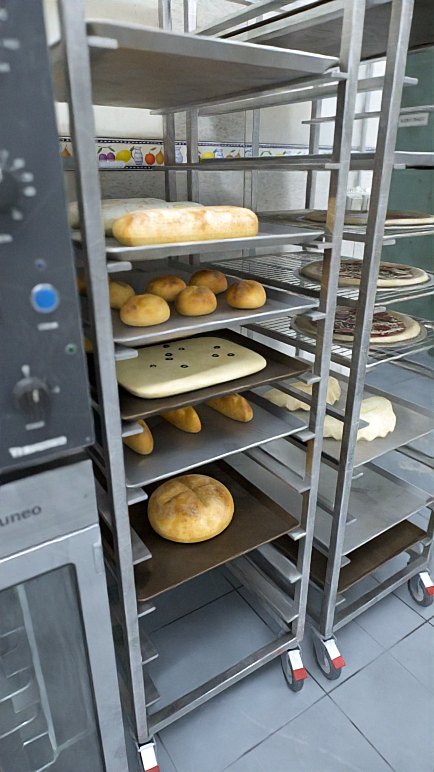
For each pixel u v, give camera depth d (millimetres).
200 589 1573
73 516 661
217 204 1462
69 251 514
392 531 1465
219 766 1104
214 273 1010
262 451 1172
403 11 729
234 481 1269
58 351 544
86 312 892
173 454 917
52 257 507
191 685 1278
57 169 482
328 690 1266
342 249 1804
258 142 1375
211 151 1395
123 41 582
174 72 739
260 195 1533
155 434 987
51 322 529
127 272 1248
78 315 543
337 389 1446
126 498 788
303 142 1554
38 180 476
